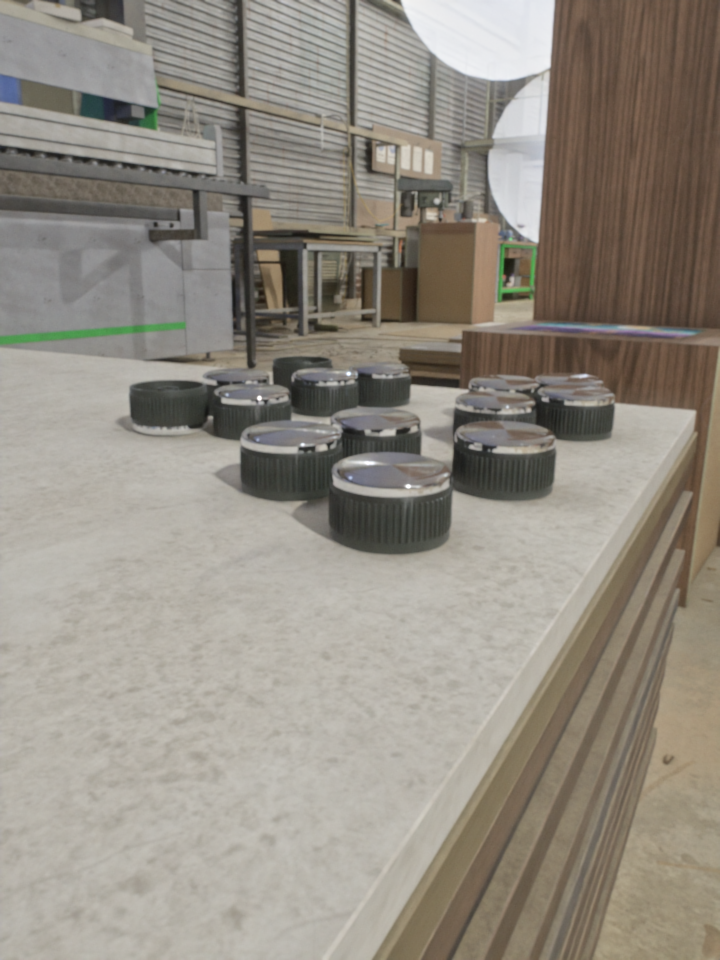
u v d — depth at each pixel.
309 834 0.167
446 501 0.334
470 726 0.206
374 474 0.328
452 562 0.319
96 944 0.140
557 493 0.416
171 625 0.262
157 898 0.150
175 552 0.327
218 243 4.155
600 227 1.543
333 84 8.370
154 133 3.714
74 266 3.443
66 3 5.585
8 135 3.115
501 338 1.349
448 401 0.689
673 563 0.656
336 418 0.448
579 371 1.284
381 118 9.260
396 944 0.163
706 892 0.694
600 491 0.421
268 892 0.151
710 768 0.864
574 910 0.391
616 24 1.451
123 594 0.286
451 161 10.792
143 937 0.141
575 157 1.542
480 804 0.207
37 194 3.260
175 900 0.149
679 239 1.467
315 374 0.617
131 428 0.567
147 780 0.184
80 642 0.250
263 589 0.291
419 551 0.328
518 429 0.419
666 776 0.850
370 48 8.831
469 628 0.262
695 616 1.238
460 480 0.414
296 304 7.268
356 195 8.903
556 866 0.325
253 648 0.247
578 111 1.521
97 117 4.063
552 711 0.274
